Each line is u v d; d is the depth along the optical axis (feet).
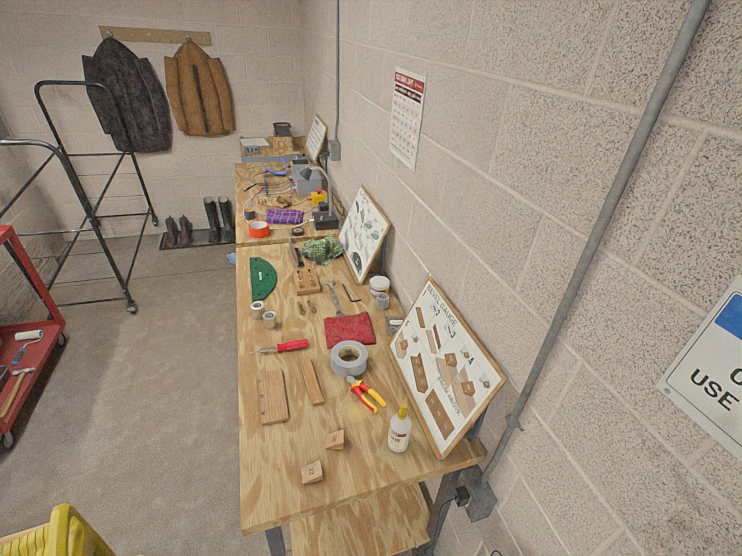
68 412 6.652
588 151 1.985
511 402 2.952
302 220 6.988
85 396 6.943
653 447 1.846
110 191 10.987
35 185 10.227
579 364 2.246
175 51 9.643
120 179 10.901
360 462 3.220
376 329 4.633
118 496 5.565
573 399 2.316
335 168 8.140
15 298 8.320
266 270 5.504
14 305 8.249
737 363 1.452
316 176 7.986
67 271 10.116
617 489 2.087
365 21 5.074
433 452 3.337
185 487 5.728
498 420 3.168
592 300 2.085
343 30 6.157
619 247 1.884
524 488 2.936
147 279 10.038
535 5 2.203
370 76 5.168
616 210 1.874
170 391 7.147
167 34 9.350
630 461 1.983
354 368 3.911
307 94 10.423
